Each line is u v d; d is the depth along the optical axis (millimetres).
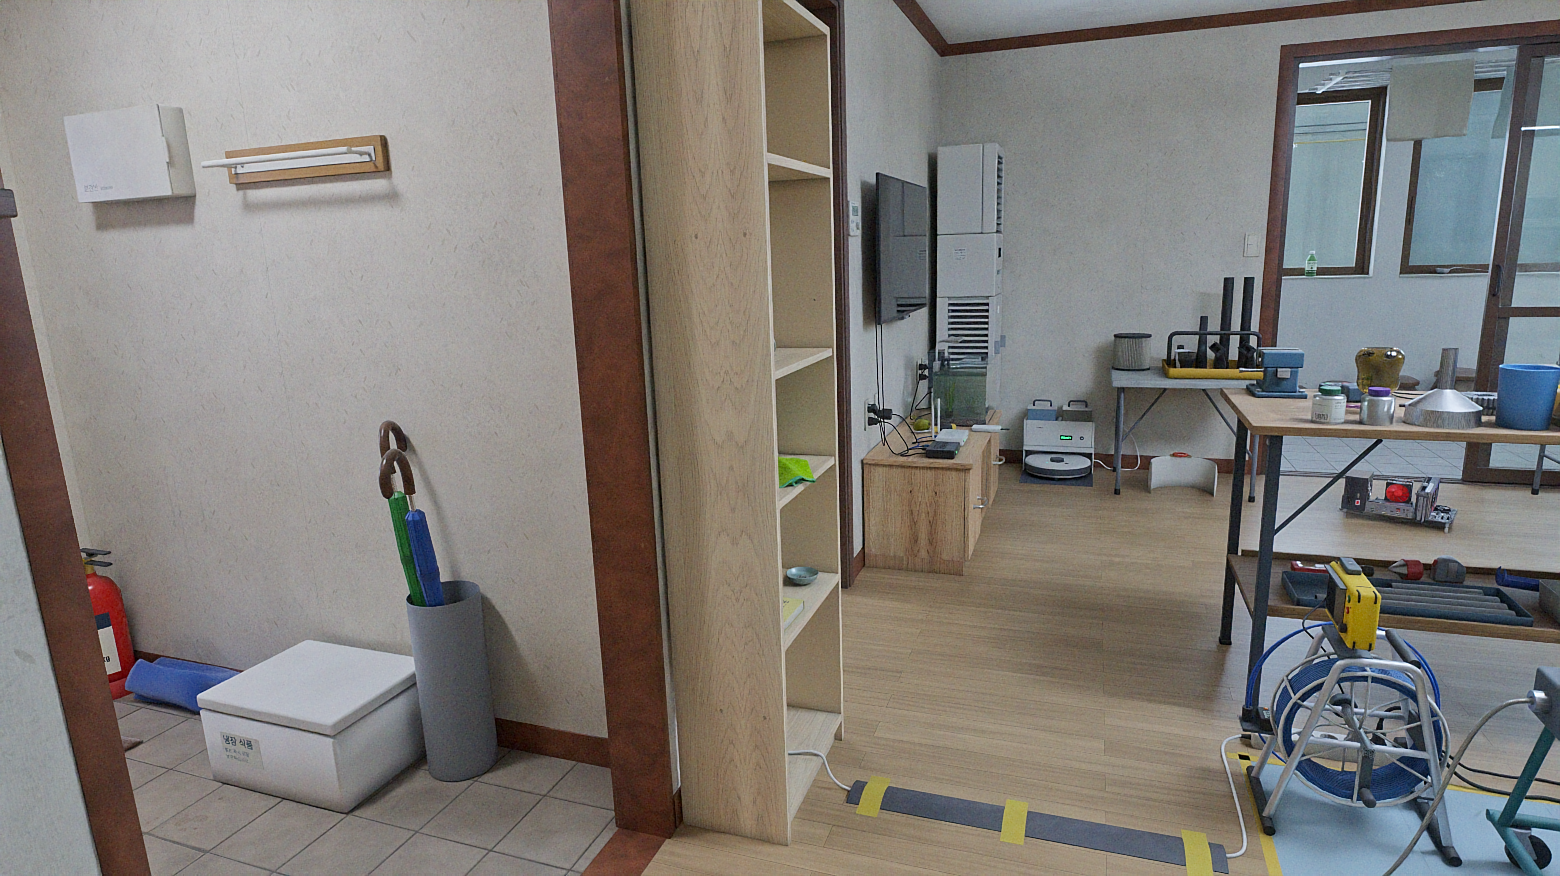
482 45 1849
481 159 1909
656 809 1866
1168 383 4076
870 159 3313
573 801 2014
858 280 3214
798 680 2228
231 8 2059
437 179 1959
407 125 1957
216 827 1957
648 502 1717
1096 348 4698
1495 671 2443
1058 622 2871
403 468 1868
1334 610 1798
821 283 1988
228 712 2057
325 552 2331
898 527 3354
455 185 1946
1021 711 2332
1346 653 1729
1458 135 4490
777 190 1977
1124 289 4589
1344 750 1875
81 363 2517
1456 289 5453
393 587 2271
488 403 2040
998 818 1884
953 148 4339
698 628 1797
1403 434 1948
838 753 2168
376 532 2251
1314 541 3536
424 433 2126
